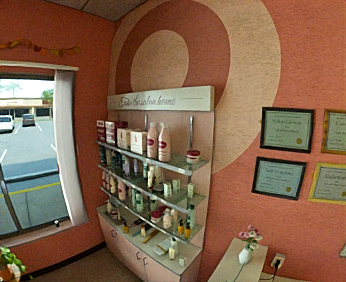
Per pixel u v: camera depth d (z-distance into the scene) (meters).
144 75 1.308
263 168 0.777
